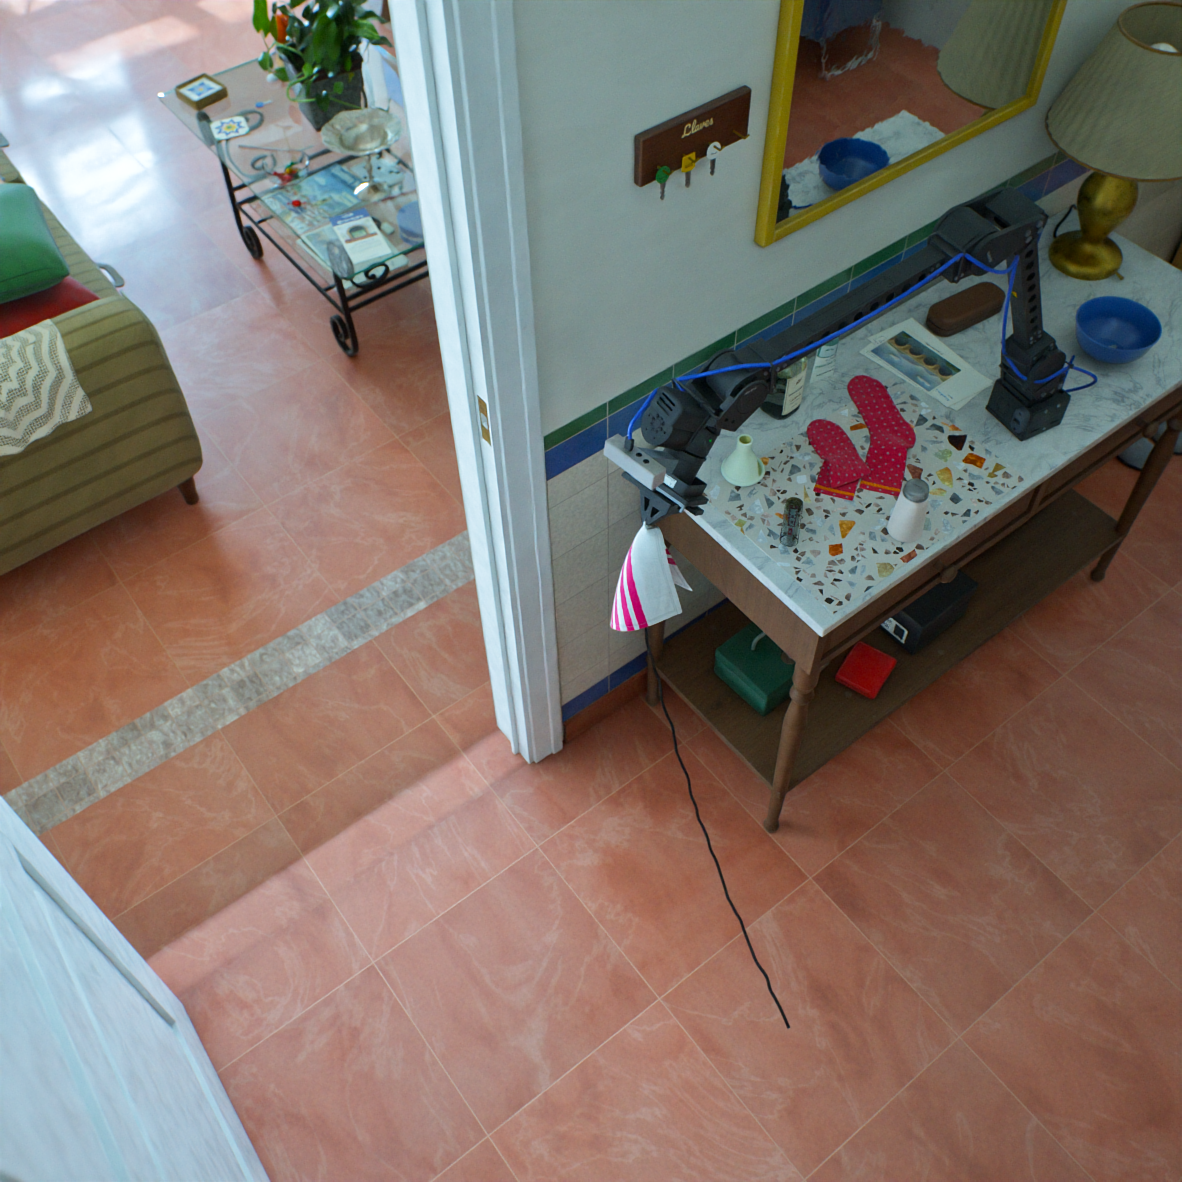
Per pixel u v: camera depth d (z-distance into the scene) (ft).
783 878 7.955
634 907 7.851
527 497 6.357
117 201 12.768
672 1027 7.374
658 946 7.688
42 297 8.926
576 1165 6.906
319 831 8.225
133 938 7.784
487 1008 7.465
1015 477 6.575
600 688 8.458
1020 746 8.532
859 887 7.907
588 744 8.606
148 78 14.282
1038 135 7.354
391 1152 6.966
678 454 5.288
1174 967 7.544
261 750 8.625
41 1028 3.715
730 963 7.611
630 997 7.491
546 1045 7.321
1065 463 6.685
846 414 6.898
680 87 5.177
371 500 10.084
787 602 6.140
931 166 6.823
